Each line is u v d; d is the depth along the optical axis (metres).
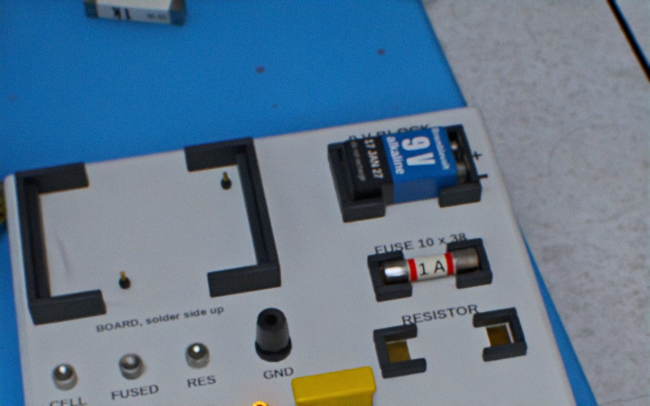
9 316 0.617
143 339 0.577
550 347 0.574
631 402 0.596
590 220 0.643
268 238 0.585
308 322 0.581
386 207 0.609
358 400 0.548
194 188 0.616
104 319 0.582
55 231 0.605
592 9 0.708
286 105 0.676
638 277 0.627
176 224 0.606
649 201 0.648
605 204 0.647
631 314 0.617
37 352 0.575
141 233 0.604
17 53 0.694
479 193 0.605
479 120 0.634
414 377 0.567
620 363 0.605
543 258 0.633
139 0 0.697
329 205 0.610
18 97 0.680
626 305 0.620
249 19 0.704
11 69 0.688
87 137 0.667
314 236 0.602
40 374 0.569
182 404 0.562
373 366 0.570
